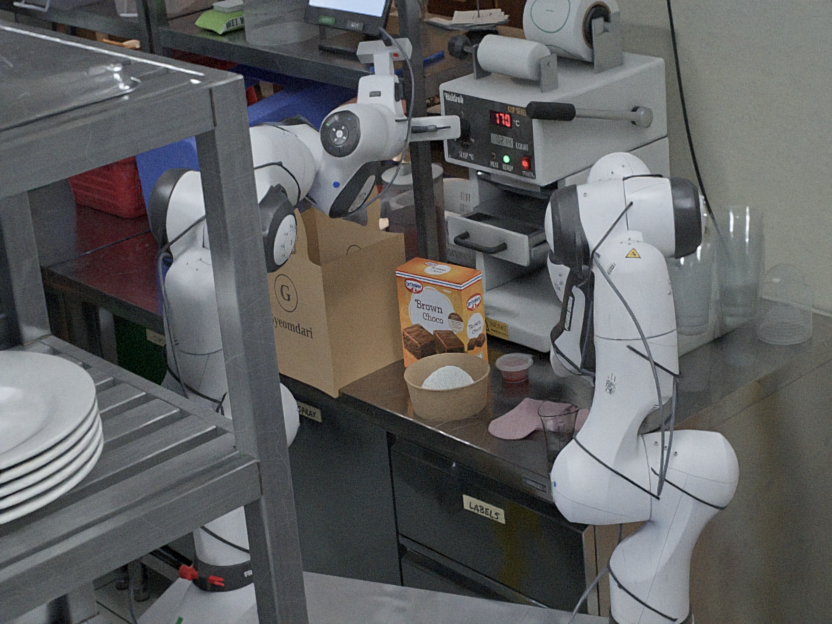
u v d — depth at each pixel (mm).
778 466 3166
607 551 2884
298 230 3146
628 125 3239
